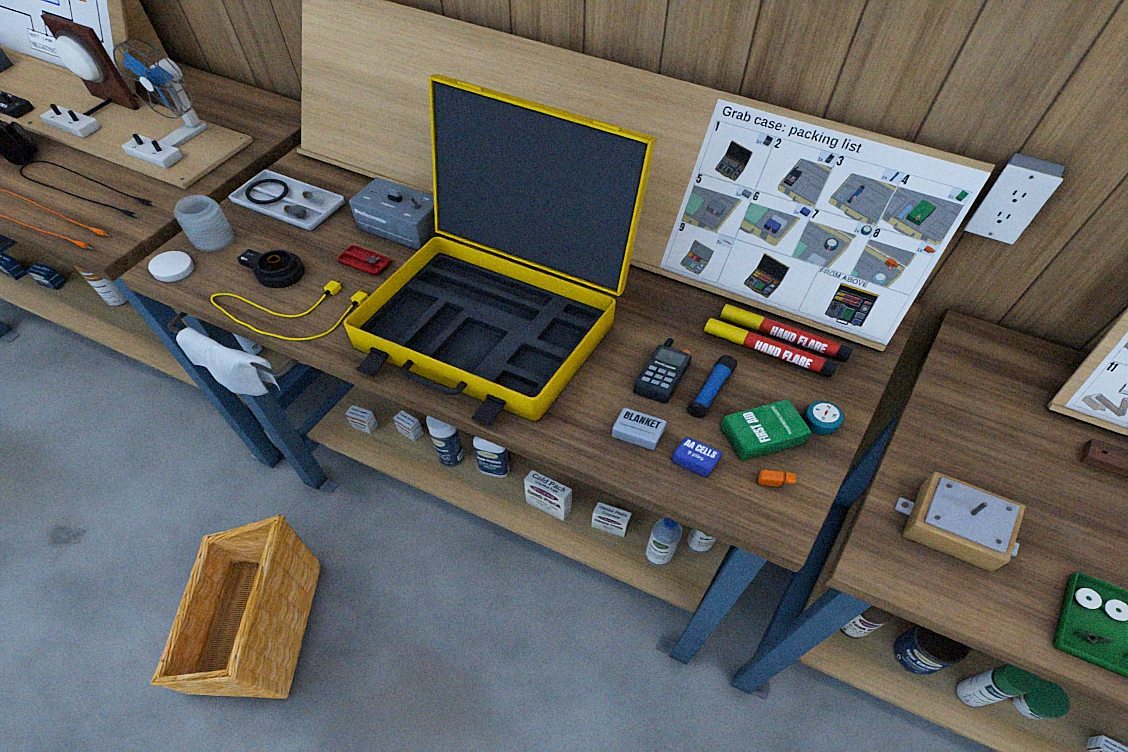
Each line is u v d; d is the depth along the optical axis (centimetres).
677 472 104.0
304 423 188.2
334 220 133.7
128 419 215.3
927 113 99.2
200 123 146.2
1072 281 109.6
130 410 217.1
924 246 106.2
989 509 95.4
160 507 199.1
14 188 138.2
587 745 165.8
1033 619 92.2
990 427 108.8
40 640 178.4
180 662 165.5
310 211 134.6
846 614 110.2
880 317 113.9
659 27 106.6
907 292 110.4
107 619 181.5
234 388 128.4
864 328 115.8
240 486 202.9
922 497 98.3
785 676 174.7
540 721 168.7
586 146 97.8
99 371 225.3
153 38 157.8
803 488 102.7
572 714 169.6
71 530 195.0
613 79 112.5
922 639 143.2
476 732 167.3
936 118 99.2
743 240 116.8
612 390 112.1
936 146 102.3
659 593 161.1
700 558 165.7
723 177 113.1
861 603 104.7
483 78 121.1
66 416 215.8
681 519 101.9
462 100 101.4
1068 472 104.5
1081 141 93.3
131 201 136.4
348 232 131.9
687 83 108.4
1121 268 104.5
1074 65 87.0
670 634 180.3
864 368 114.9
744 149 109.7
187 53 161.2
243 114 152.1
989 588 94.5
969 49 90.6
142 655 176.5
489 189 110.4
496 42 117.1
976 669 152.0
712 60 107.0
